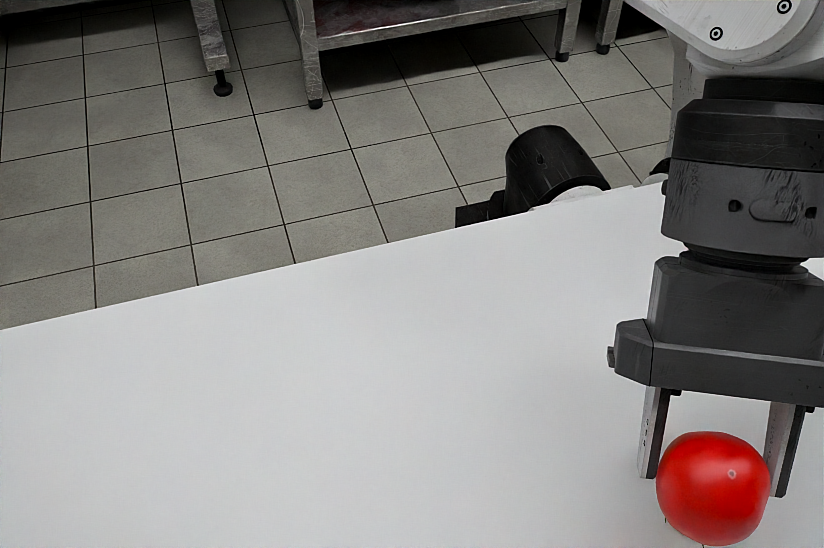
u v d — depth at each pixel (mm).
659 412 424
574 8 1959
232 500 514
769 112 360
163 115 1947
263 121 1929
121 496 516
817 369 392
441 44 2147
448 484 520
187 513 508
